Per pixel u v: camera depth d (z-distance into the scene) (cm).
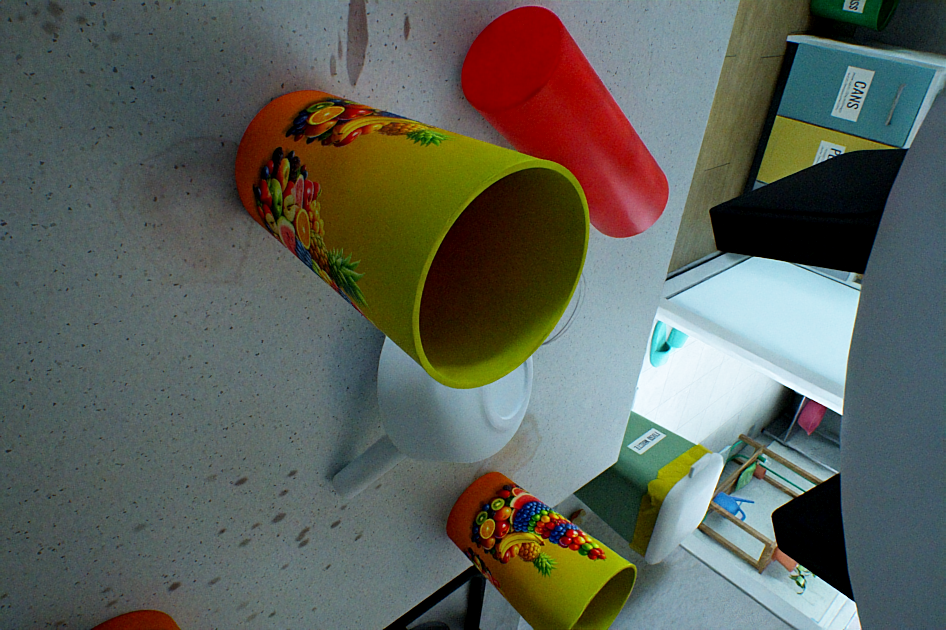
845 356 230.5
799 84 247.5
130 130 23.7
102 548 30.4
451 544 53.4
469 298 26.9
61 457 27.2
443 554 53.2
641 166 38.3
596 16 38.3
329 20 27.1
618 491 122.7
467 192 19.1
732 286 268.4
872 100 232.3
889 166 6.3
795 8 242.1
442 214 19.0
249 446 34.0
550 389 53.8
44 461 26.7
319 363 34.9
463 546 50.2
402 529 47.4
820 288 275.8
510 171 19.7
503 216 26.5
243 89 25.9
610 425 65.5
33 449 26.2
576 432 60.7
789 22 243.5
